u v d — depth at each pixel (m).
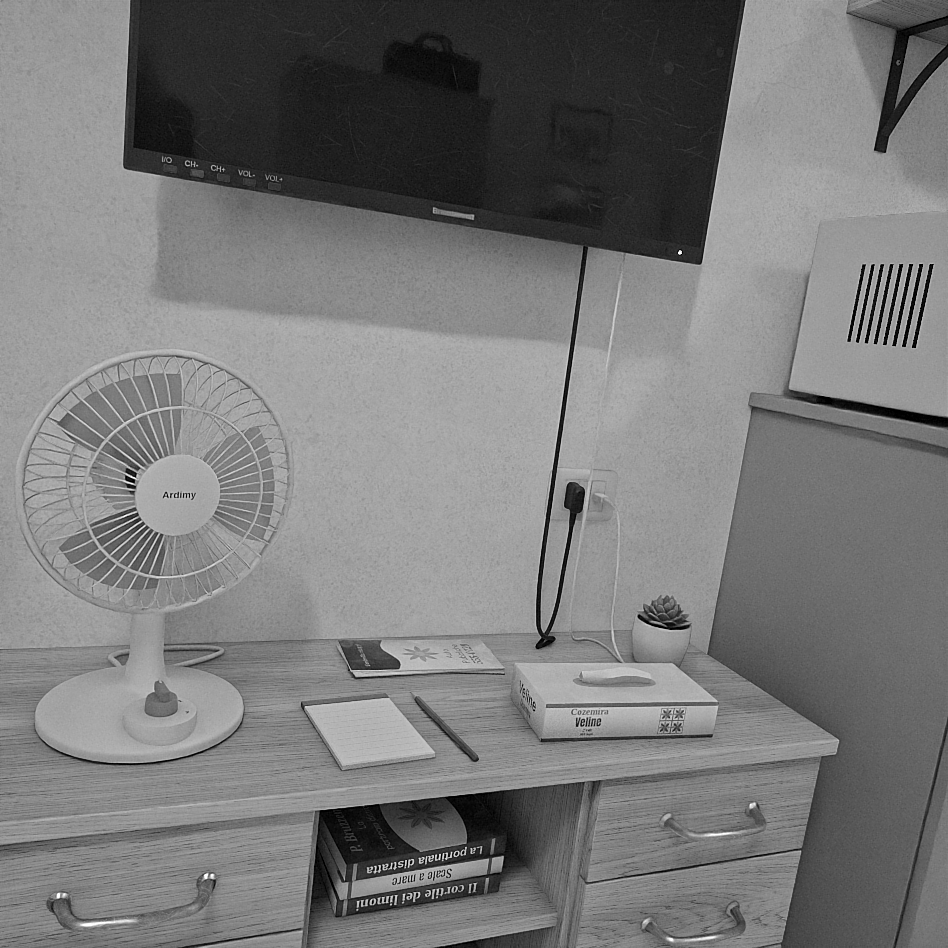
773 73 1.295
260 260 1.081
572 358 1.172
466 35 0.997
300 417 1.142
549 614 1.354
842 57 1.334
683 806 1.042
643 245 1.141
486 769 0.922
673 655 1.243
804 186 1.359
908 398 1.147
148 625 0.910
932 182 1.452
